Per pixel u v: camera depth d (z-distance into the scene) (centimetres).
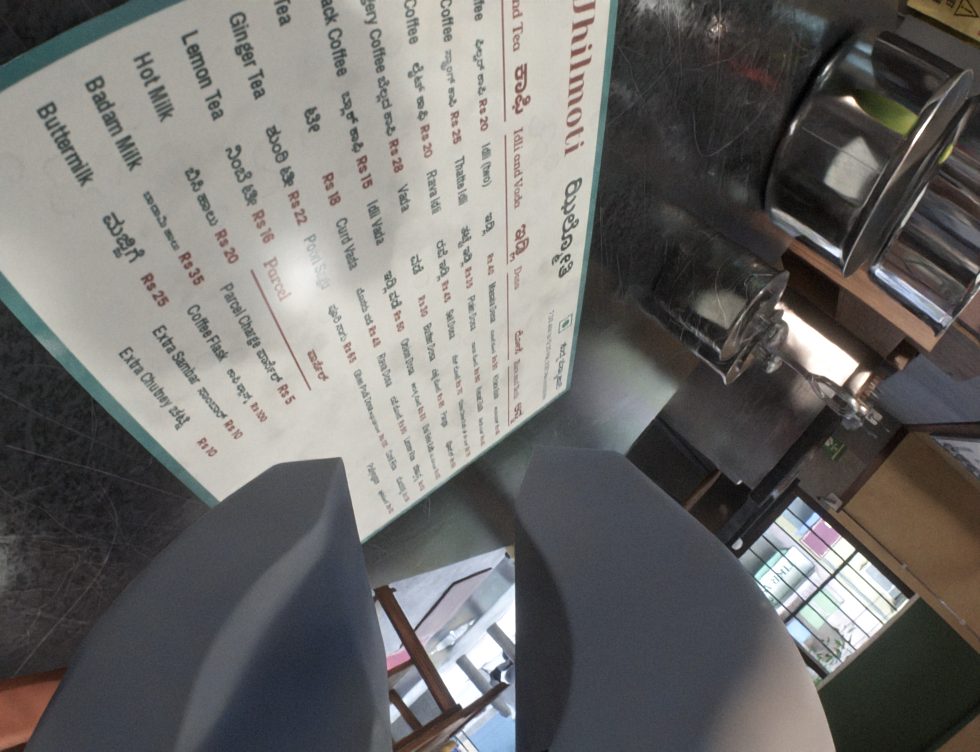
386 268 19.9
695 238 35.0
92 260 12.5
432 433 30.2
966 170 27.1
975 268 28.2
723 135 29.8
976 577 230.1
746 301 32.7
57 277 12.1
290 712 7.1
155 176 12.3
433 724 143.1
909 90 28.5
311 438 23.5
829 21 29.1
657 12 19.7
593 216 26.5
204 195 13.6
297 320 18.7
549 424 41.1
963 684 224.4
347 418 24.3
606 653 5.2
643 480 8.7
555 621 6.4
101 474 17.1
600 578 6.3
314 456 24.5
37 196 10.6
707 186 32.8
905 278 33.0
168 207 13.1
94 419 15.6
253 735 6.0
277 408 20.9
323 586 7.9
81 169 11.0
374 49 13.9
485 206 21.1
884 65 29.5
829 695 261.7
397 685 452.5
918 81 28.4
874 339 109.4
